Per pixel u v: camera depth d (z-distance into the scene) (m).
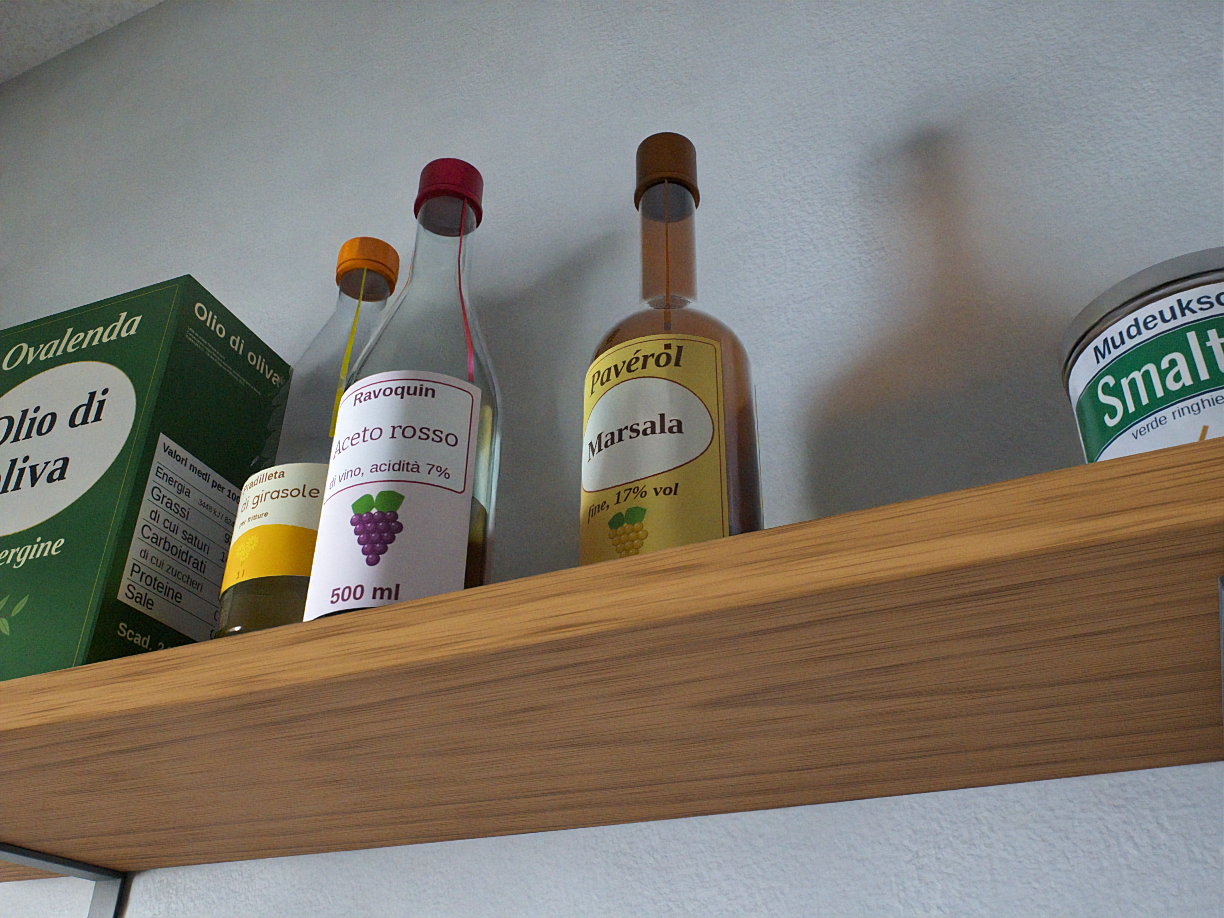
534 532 0.569
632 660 0.303
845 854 0.425
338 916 0.511
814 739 0.363
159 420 0.551
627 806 0.441
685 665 0.306
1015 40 0.584
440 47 0.832
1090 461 0.342
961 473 0.480
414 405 0.431
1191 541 0.239
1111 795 0.394
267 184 0.848
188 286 0.590
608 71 0.726
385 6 0.900
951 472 0.482
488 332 0.657
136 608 0.514
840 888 0.420
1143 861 0.380
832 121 0.615
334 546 0.407
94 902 0.575
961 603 0.268
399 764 0.394
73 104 1.084
